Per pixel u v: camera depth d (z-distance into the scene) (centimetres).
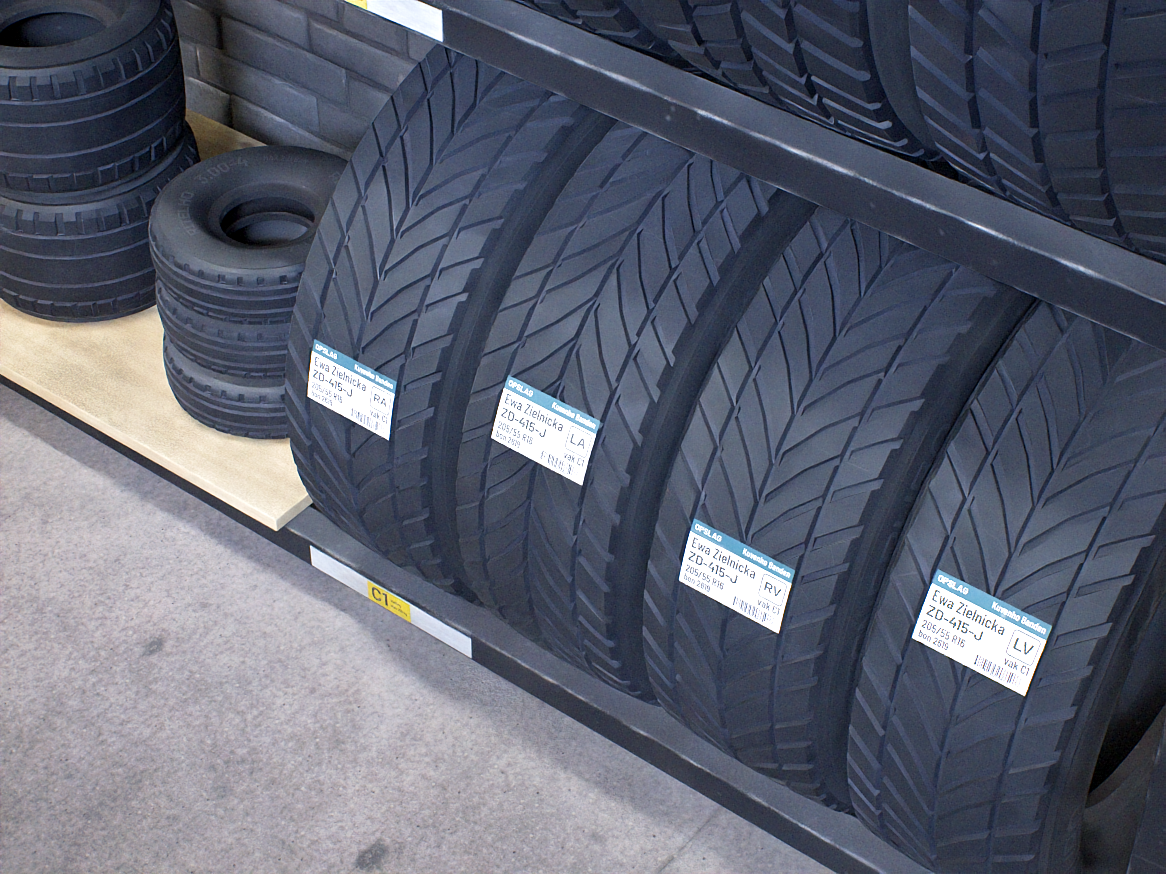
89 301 257.7
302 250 232.7
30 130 240.8
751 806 211.3
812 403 180.7
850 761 186.8
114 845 218.7
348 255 203.2
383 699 233.1
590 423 190.0
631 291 189.3
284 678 235.3
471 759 226.9
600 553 193.3
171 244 234.4
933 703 176.6
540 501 195.1
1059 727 170.7
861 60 148.9
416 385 201.0
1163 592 171.2
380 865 216.9
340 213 204.5
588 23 171.4
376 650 238.3
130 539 251.1
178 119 253.6
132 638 239.6
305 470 216.5
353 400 204.9
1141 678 224.7
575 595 199.2
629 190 193.1
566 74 174.3
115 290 257.0
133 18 243.5
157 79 245.8
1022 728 173.1
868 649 179.2
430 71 205.8
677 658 193.4
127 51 241.4
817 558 179.9
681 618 190.6
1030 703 172.2
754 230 189.2
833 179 162.6
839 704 187.5
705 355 188.7
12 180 245.9
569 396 191.1
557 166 199.0
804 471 180.5
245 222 245.6
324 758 227.0
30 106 239.0
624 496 190.3
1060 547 169.7
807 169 163.7
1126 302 151.7
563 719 231.0
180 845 218.7
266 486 240.2
